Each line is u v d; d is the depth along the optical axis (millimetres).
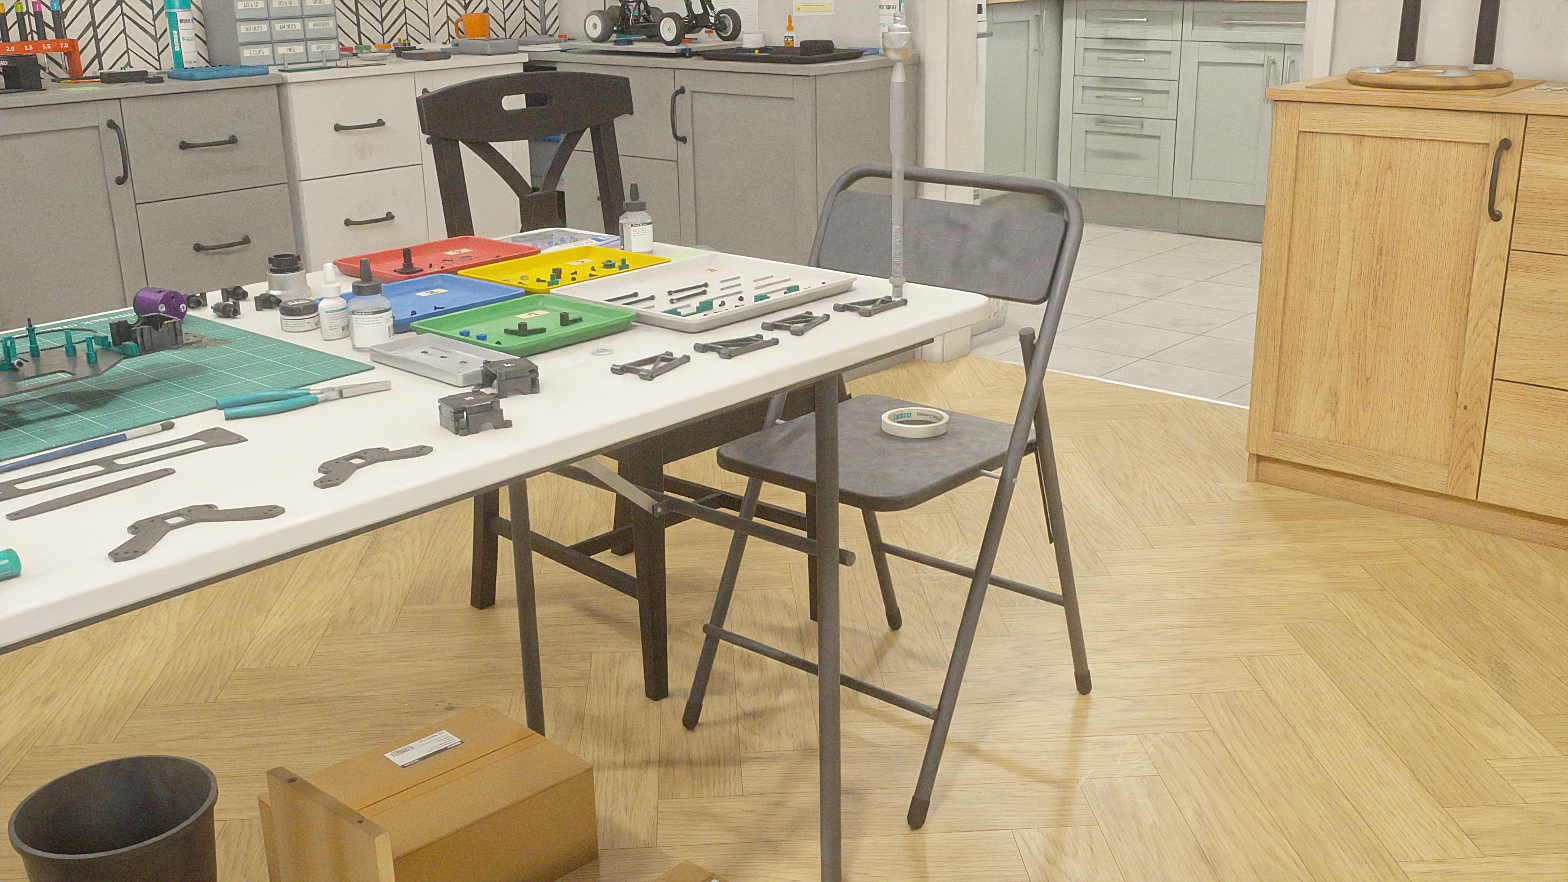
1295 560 2852
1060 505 2177
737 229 4006
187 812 1759
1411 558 2851
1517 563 2819
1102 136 5987
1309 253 3036
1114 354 4261
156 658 2546
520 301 1627
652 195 4175
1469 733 2230
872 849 1976
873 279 1767
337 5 4314
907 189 4082
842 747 2225
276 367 1434
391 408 1311
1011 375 4078
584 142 4305
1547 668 2420
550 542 2512
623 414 1282
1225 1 5518
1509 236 2772
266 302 1674
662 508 1870
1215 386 3945
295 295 1716
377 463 1173
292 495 1108
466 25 4552
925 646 2536
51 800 1702
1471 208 2811
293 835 1437
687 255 1919
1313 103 2949
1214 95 5641
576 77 2620
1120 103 5901
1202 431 3594
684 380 1377
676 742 2248
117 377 1411
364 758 1954
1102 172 6026
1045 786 2113
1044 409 2091
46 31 3742
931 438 2153
